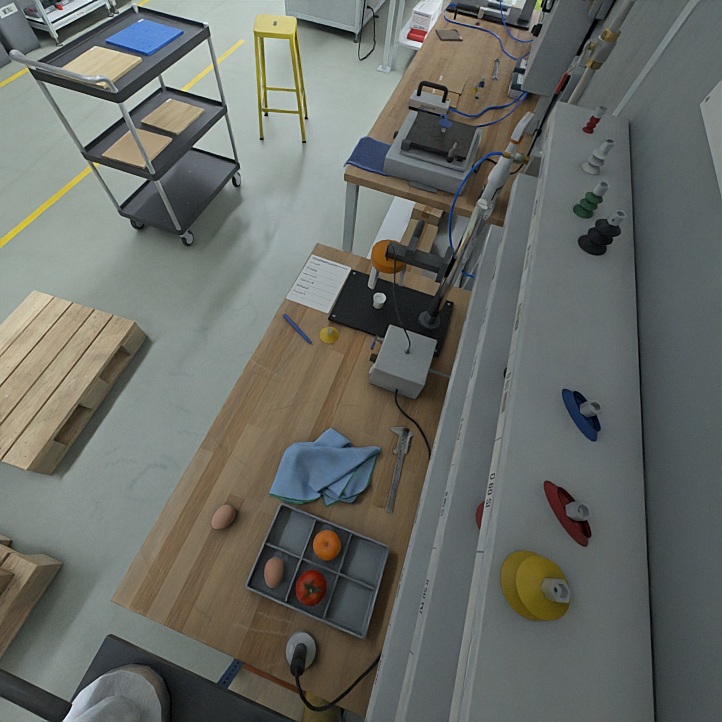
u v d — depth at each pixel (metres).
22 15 2.985
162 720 0.527
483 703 0.243
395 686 0.460
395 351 0.906
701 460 0.284
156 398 1.735
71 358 1.647
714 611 0.238
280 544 0.770
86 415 1.651
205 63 3.245
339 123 2.948
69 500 1.501
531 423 0.343
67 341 1.689
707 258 0.350
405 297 1.103
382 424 0.918
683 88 0.499
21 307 1.755
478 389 0.513
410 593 0.509
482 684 0.248
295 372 0.969
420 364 0.894
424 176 1.196
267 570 0.714
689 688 0.237
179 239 2.227
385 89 3.255
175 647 1.300
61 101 2.818
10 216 2.217
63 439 1.593
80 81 1.454
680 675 0.245
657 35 0.644
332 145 2.799
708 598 0.244
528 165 0.946
